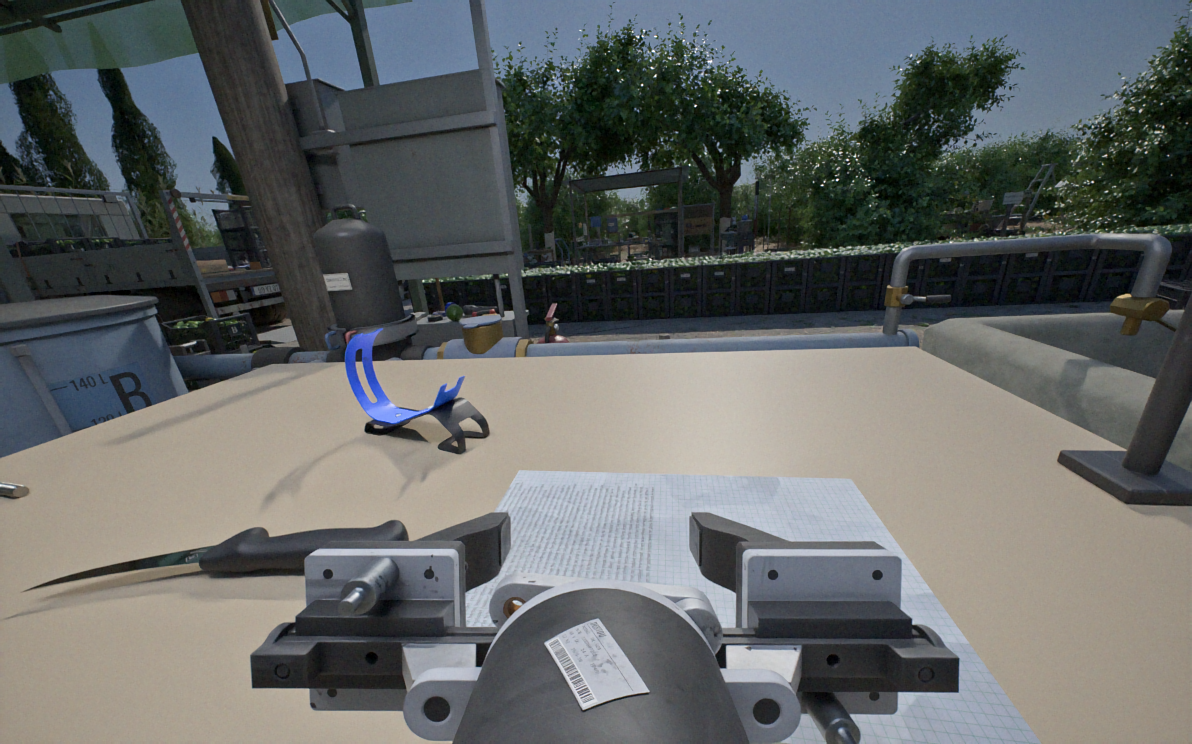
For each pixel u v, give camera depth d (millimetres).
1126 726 176
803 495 338
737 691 91
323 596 119
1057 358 742
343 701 120
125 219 6932
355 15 2780
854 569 116
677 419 490
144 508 398
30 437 830
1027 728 178
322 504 381
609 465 405
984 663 205
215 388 762
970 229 10901
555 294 5147
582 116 11168
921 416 450
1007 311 4007
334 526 349
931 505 316
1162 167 7258
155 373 1027
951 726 181
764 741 92
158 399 1024
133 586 301
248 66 1395
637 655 70
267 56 1435
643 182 11105
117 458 509
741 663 101
